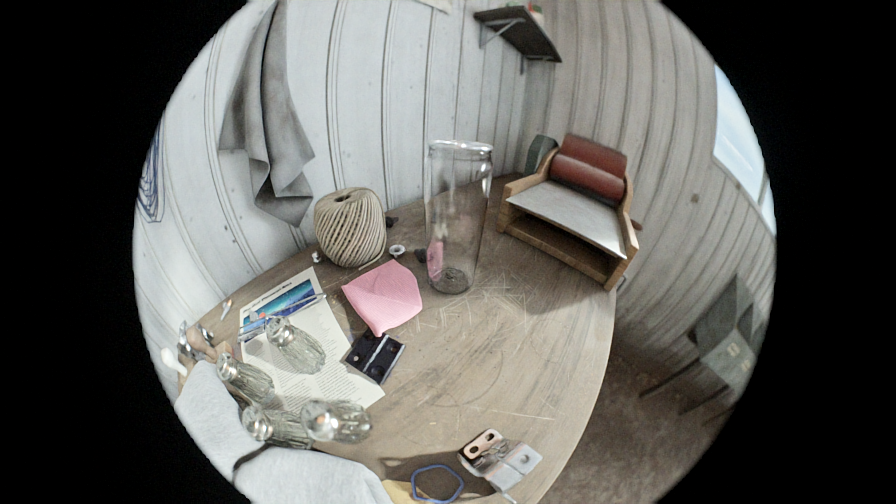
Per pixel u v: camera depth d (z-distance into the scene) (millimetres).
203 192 88
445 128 458
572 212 293
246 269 209
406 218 391
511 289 252
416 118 376
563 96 544
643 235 557
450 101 414
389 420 113
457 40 291
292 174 192
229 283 175
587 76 412
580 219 273
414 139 407
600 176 354
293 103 164
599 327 196
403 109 338
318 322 180
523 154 829
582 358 164
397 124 351
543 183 425
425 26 215
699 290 331
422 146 436
